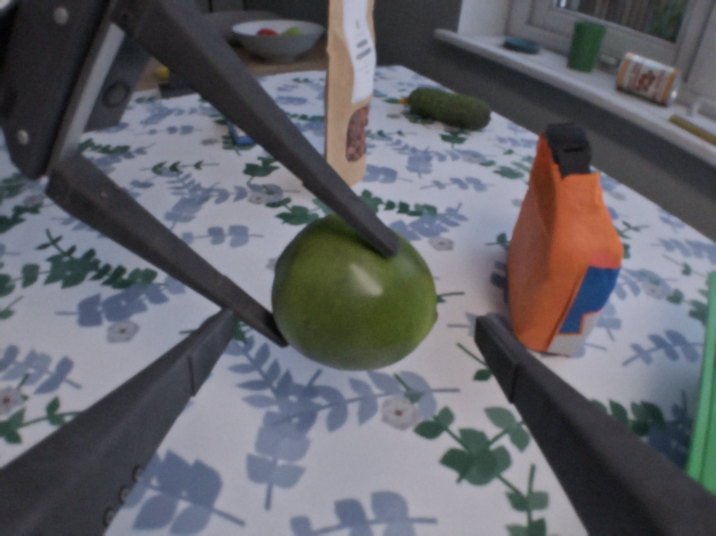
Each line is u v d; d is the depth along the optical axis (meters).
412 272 0.178
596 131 0.833
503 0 1.109
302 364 0.306
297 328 0.175
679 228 0.492
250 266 0.385
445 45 1.171
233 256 0.394
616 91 0.796
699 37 0.737
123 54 0.200
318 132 0.625
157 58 0.139
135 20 0.132
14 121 0.159
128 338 0.311
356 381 0.298
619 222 0.489
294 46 1.152
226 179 0.503
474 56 1.085
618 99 0.749
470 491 0.241
